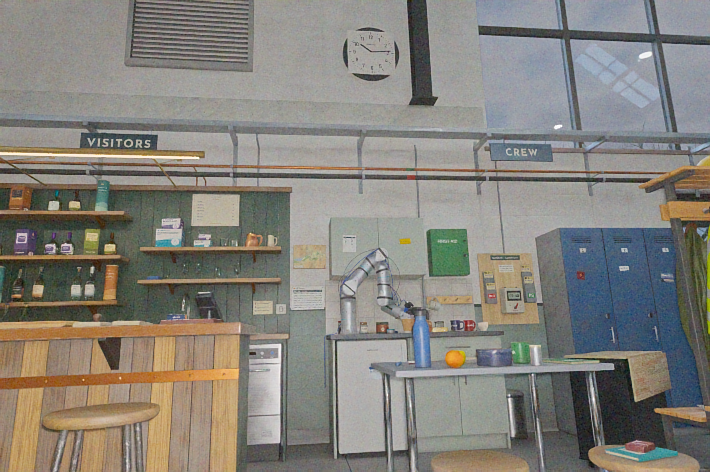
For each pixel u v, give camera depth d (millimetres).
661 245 4244
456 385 3627
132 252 4092
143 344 1960
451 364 1948
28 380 1879
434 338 3684
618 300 4080
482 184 4656
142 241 4122
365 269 3758
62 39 4452
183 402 1932
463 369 1894
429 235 4360
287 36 4747
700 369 2383
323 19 4839
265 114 4489
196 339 1990
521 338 4365
